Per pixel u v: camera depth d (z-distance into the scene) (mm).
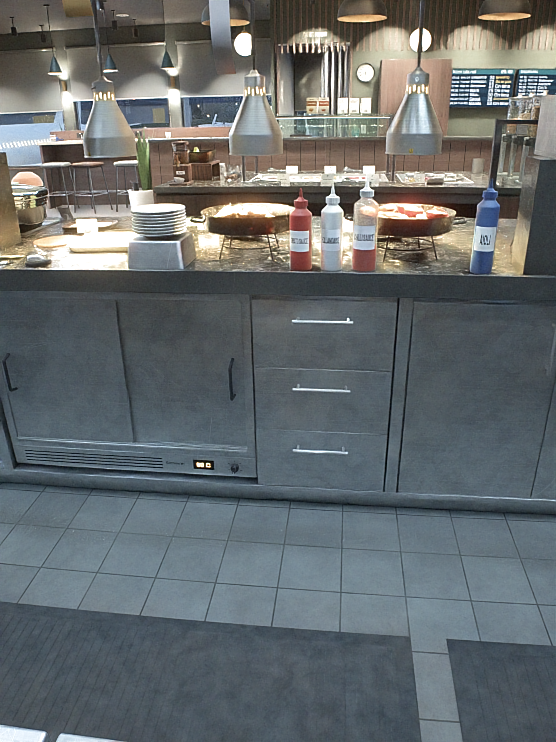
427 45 5792
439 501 2103
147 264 1796
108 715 1380
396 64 7470
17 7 8241
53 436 2156
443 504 2107
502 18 3815
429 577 1804
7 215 2129
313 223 2488
